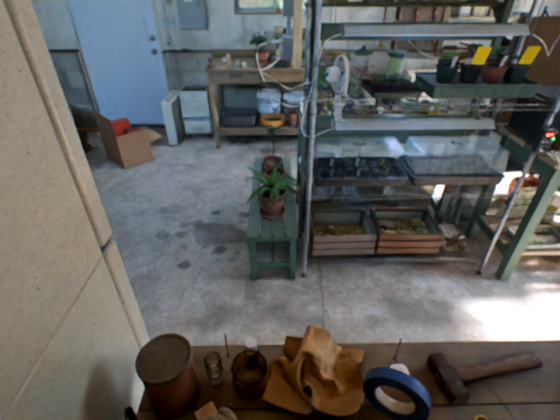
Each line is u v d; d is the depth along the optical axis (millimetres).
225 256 2446
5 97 449
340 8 3807
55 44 3958
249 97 4243
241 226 2738
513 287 2204
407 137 2253
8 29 455
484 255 2224
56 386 547
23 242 478
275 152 3882
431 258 2429
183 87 4050
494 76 1702
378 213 2410
